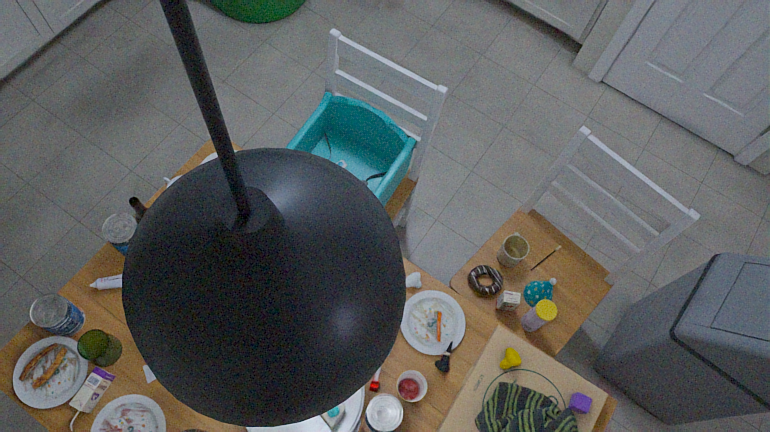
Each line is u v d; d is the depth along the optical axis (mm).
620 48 2673
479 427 1436
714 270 1812
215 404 560
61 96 2666
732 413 1863
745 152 2704
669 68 2625
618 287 2476
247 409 561
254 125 2674
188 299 522
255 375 538
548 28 3030
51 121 2610
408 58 2889
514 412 1463
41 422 1425
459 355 1561
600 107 2849
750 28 2267
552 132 2771
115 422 1435
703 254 2566
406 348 1559
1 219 2410
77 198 2470
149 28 2854
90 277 1578
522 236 2040
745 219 2651
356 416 1383
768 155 2662
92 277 1578
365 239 577
